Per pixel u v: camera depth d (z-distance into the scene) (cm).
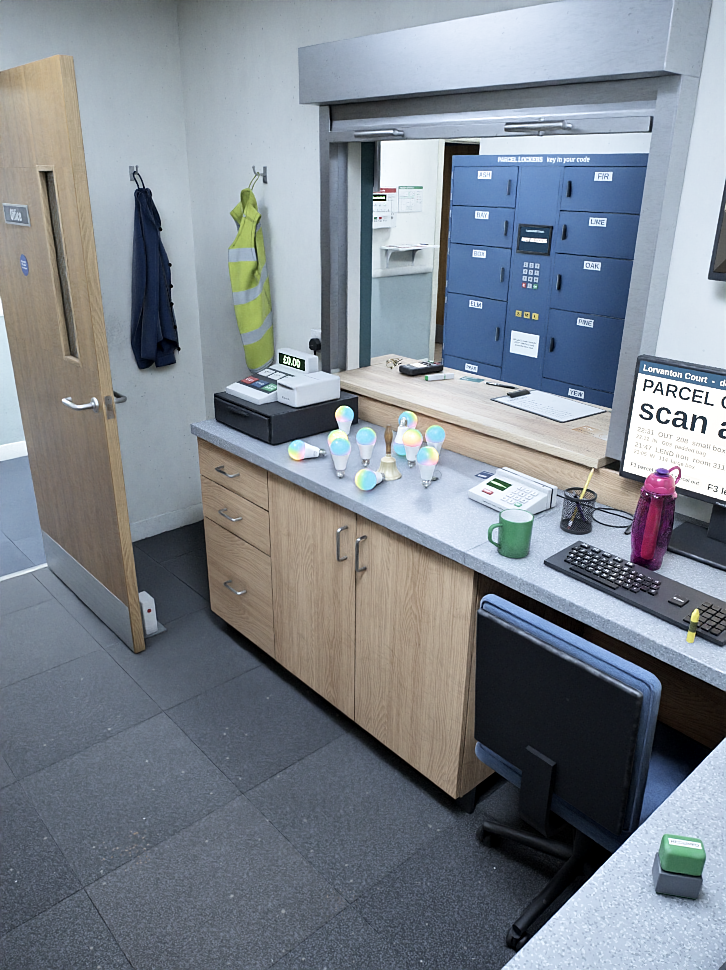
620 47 163.9
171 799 222.0
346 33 246.1
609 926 88.9
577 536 186.9
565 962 84.7
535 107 194.1
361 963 176.0
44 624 307.3
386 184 627.1
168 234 342.1
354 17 241.7
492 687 160.1
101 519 277.9
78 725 251.2
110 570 285.0
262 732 249.5
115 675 276.7
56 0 283.0
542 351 430.1
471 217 443.2
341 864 201.7
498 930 184.3
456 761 205.0
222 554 279.7
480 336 461.3
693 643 144.1
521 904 191.0
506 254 431.3
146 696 265.8
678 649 142.2
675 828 102.6
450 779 209.1
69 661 284.4
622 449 199.1
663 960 85.0
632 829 146.8
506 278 435.6
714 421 171.9
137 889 193.6
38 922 184.3
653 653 145.9
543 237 410.3
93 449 265.5
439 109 216.8
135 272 326.2
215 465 265.9
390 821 215.5
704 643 144.1
